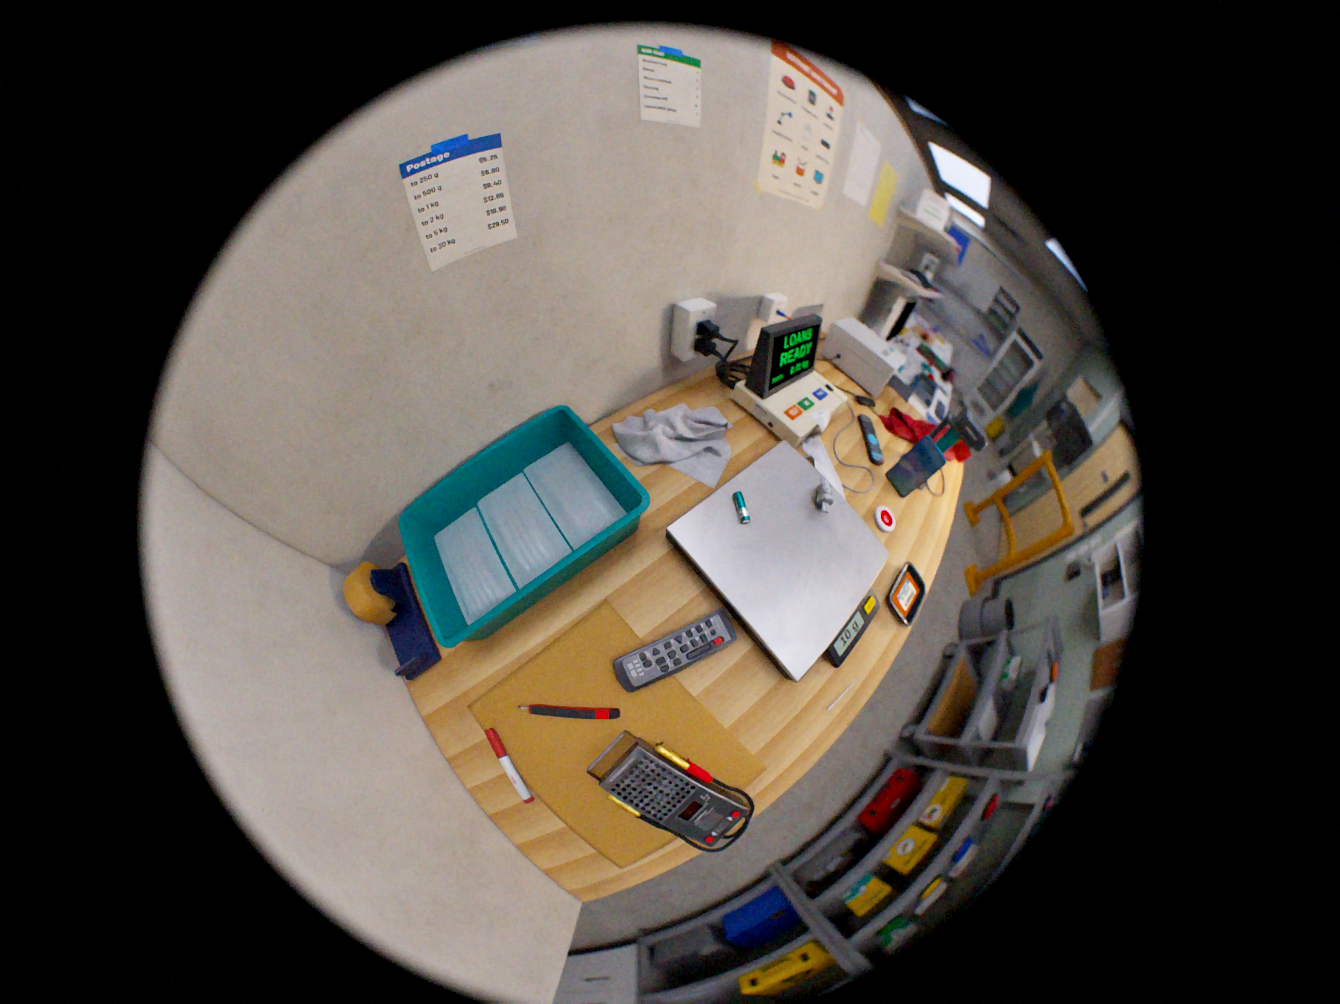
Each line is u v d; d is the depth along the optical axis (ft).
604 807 0.968
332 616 0.890
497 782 0.990
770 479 1.516
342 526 0.998
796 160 0.598
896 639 1.257
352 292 0.408
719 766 1.060
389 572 1.250
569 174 0.509
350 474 0.888
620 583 1.444
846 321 2.001
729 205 0.899
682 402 1.949
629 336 1.447
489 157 0.302
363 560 1.242
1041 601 1.804
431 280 0.602
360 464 0.906
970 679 2.665
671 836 0.886
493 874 0.526
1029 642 1.722
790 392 1.802
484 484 1.517
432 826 0.556
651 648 1.244
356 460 0.876
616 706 1.198
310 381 0.489
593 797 0.992
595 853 0.829
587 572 1.466
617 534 1.353
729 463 1.736
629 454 1.724
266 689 0.280
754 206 0.939
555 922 0.393
